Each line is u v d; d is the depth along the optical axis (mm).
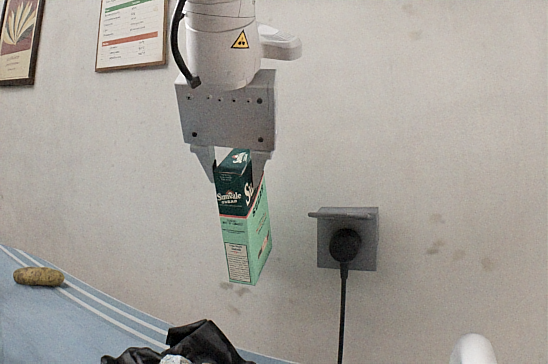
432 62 380
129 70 712
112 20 784
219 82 295
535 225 228
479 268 250
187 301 455
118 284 543
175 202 541
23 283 445
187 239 502
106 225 612
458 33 368
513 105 296
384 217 349
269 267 409
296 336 340
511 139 285
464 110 335
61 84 848
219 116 330
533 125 272
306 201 419
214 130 338
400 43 415
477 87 333
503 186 272
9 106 994
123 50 729
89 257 608
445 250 285
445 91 358
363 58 442
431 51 385
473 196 291
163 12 693
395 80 404
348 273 344
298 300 364
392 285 305
